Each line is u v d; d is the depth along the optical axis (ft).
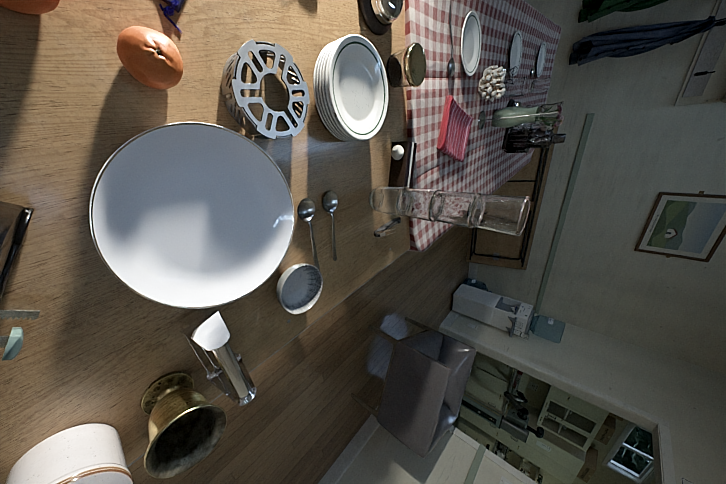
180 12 1.035
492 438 17.863
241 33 1.209
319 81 1.452
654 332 9.160
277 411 5.318
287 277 1.565
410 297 8.756
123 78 0.961
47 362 0.990
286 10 1.334
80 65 0.879
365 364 7.561
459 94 2.934
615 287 9.373
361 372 7.499
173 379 1.331
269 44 1.187
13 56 0.781
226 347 1.099
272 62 1.343
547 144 4.255
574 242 9.638
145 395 1.253
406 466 7.296
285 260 1.701
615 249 8.926
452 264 11.092
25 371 0.953
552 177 9.266
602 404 8.255
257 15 1.240
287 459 5.928
